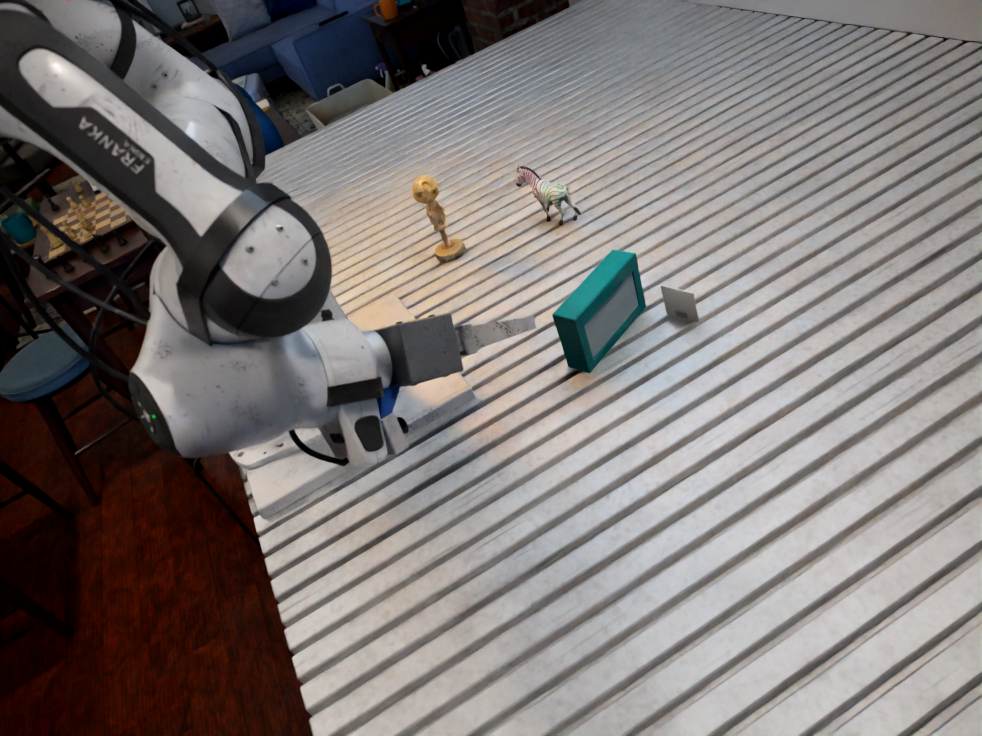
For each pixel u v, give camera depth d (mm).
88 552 2207
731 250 922
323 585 721
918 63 1130
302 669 656
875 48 1212
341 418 601
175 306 522
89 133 435
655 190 1089
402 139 1569
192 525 2153
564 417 792
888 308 765
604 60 1551
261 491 827
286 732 1563
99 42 618
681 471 691
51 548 2276
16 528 2410
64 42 438
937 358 698
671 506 665
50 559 2237
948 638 524
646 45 1549
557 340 902
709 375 773
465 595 662
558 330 814
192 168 460
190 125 642
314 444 860
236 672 1718
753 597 585
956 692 487
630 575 626
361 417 607
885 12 1236
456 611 652
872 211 894
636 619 594
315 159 1642
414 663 626
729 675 551
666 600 599
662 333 845
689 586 602
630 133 1255
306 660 662
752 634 557
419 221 1252
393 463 821
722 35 1460
